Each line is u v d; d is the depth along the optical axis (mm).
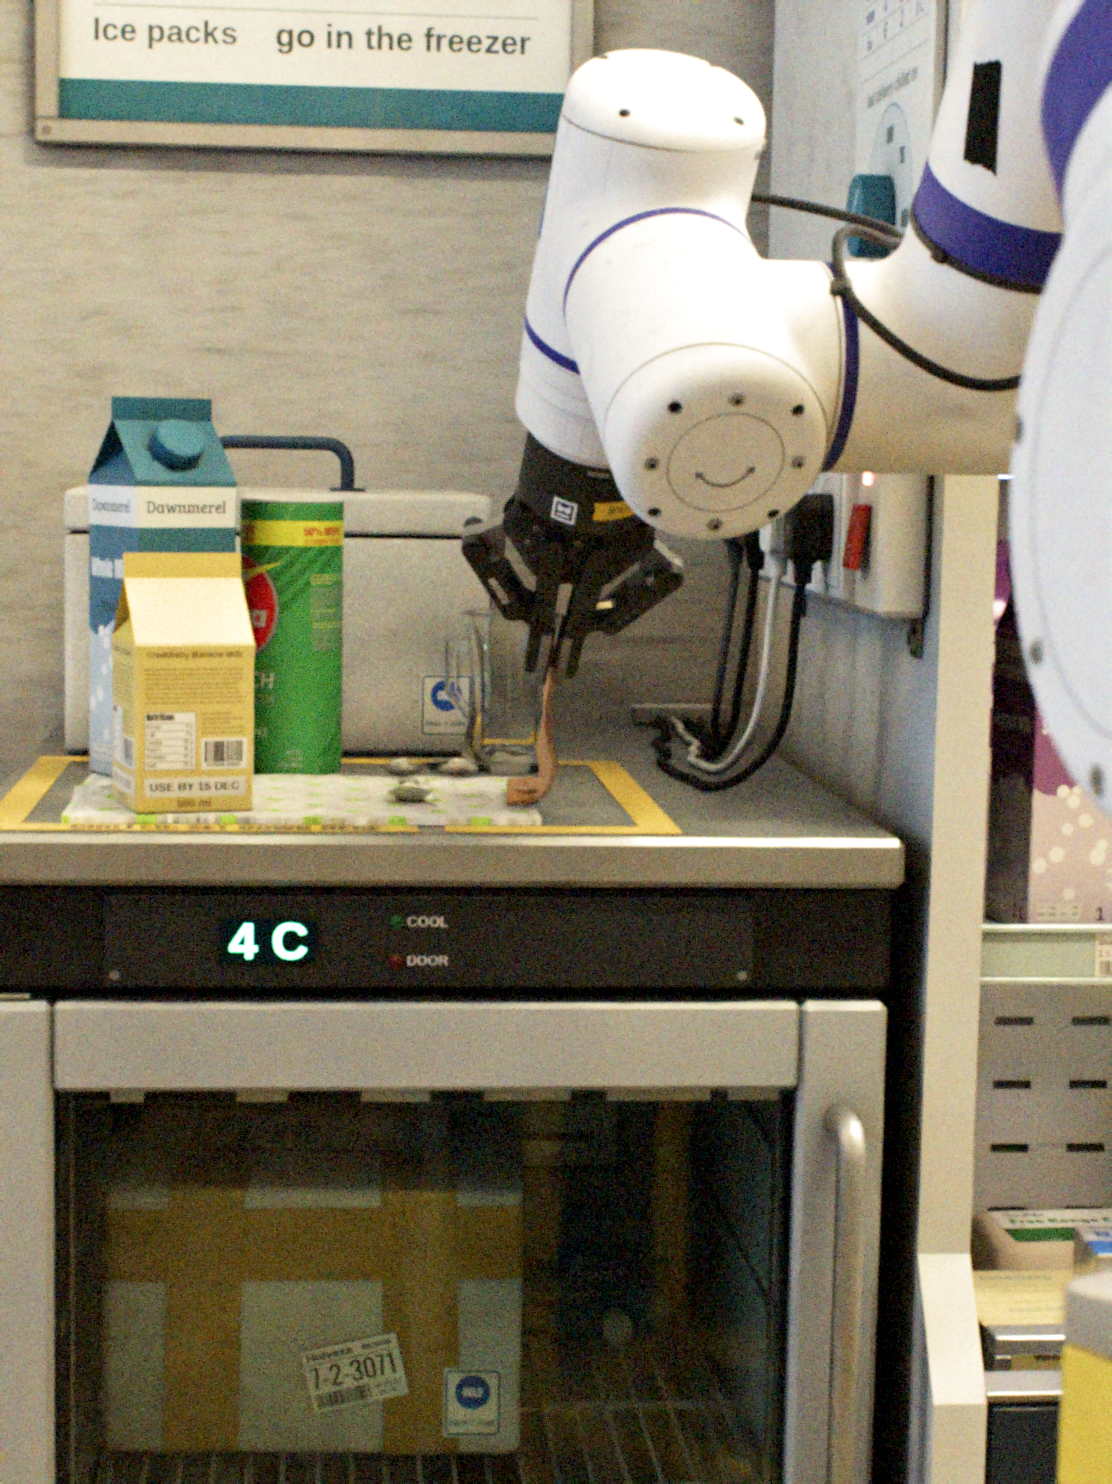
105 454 1632
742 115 1270
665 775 1742
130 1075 1451
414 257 2064
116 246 2044
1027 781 1618
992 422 1233
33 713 2079
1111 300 575
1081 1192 2041
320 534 1658
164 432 1605
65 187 2035
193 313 2054
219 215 2048
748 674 2125
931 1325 1483
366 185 2055
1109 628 577
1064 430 600
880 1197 1604
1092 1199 2043
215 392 2063
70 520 1774
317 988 1463
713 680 2123
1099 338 581
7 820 1474
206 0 2020
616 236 1247
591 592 1455
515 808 1531
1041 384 612
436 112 2045
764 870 1464
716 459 1181
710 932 1471
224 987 1458
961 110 1158
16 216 2034
